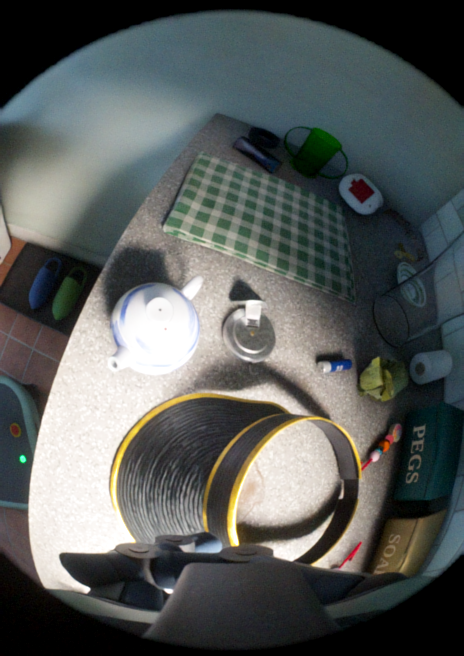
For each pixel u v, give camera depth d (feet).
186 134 1.995
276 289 1.246
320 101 1.457
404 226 2.016
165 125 1.918
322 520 0.949
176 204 1.179
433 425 1.072
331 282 1.355
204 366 1.020
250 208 1.347
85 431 0.799
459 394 1.339
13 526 2.076
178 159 1.345
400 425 1.202
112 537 0.685
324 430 1.011
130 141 2.094
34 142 1.945
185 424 0.853
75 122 1.810
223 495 0.646
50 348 3.445
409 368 1.414
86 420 0.813
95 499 0.723
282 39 0.932
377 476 1.107
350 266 1.474
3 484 1.860
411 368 1.385
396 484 1.121
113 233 3.379
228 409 0.920
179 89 1.556
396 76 0.873
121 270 1.029
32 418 2.409
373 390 1.166
